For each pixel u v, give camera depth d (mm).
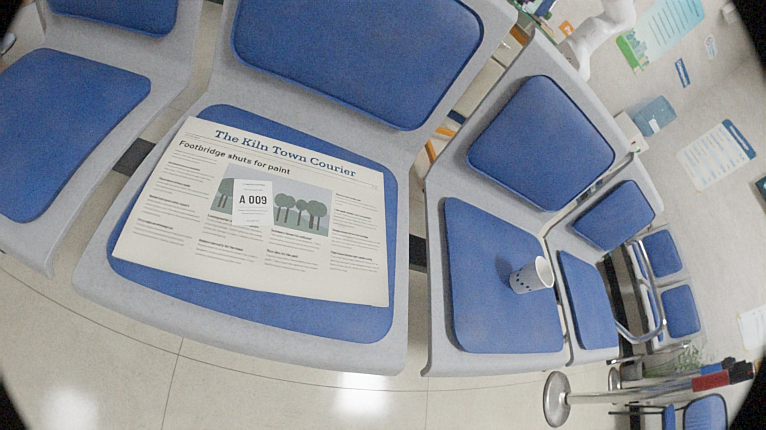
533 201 690
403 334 392
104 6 268
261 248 327
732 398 592
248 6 337
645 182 631
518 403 904
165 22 330
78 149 246
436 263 506
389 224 468
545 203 684
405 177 601
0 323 240
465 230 562
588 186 634
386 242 442
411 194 1182
